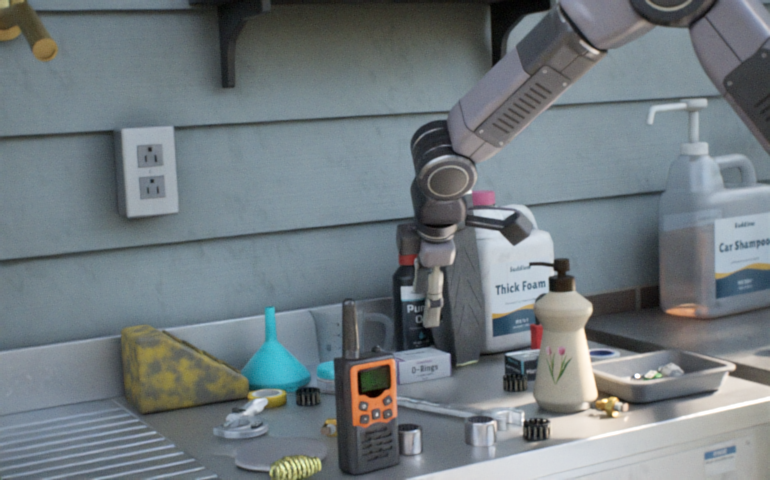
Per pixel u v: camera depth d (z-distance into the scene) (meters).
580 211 1.922
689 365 1.516
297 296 1.688
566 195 1.895
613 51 1.922
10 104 1.477
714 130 2.041
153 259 1.588
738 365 1.585
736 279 1.889
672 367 1.466
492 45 1.795
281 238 1.675
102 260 1.555
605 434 1.295
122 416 1.468
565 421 1.350
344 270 1.722
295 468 1.168
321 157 1.691
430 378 1.568
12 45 1.477
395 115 1.746
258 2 1.468
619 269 1.961
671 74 1.980
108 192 1.547
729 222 1.870
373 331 1.729
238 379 1.503
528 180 1.860
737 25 0.956
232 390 1.501
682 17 0.972
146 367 1.453
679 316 1.906
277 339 1.657
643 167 1.968
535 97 1.078
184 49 1.582
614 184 1.940
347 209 1.711
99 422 1.437
